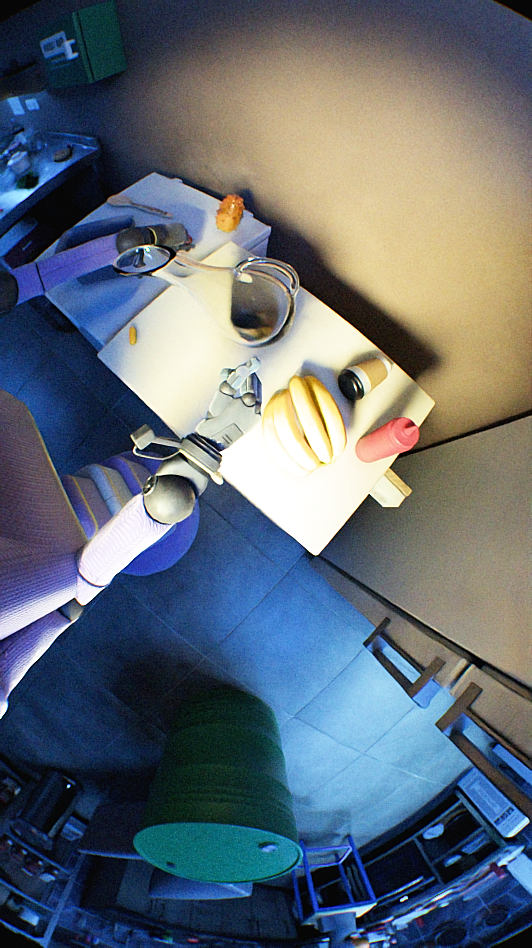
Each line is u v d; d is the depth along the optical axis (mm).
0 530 325
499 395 743
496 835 718
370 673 1487
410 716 1470
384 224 578
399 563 779
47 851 742
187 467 409
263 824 591
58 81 284
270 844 548
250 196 751
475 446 843
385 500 744
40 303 1358
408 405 640
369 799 1385
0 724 1262
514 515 500
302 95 343
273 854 547
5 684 248
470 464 802
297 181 606
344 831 1336
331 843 1313
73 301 697
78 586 431
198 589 1479
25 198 722
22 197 717
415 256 600
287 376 628
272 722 1316
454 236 477
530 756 163
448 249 517
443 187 391
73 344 1549
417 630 524
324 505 609
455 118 233
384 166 431
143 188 750
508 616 358
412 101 247
